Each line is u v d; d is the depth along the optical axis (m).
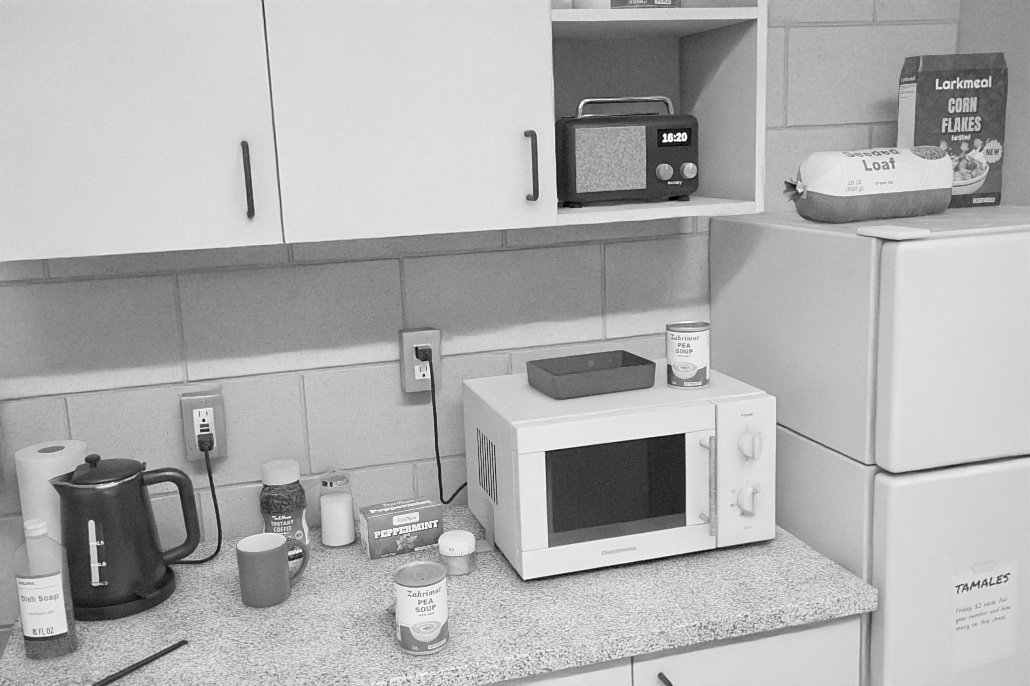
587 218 1.698
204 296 1.836
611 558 1.693
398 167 1.574
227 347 1.864
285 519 1.787
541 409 1.702
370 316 1.929
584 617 1.550
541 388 1.804
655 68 1.995
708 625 1.528
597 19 1.643
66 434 1.811
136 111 1.454
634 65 1.982
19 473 1.700
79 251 1.465
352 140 1.547
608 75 1.970
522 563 1.650
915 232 1.544
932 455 1.615
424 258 1.940
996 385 1.627
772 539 1.814
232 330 1.861
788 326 1.844
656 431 1.676
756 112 1.753
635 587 1.644
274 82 1.500
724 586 1.636
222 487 1.906
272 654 1.479
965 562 1.672
